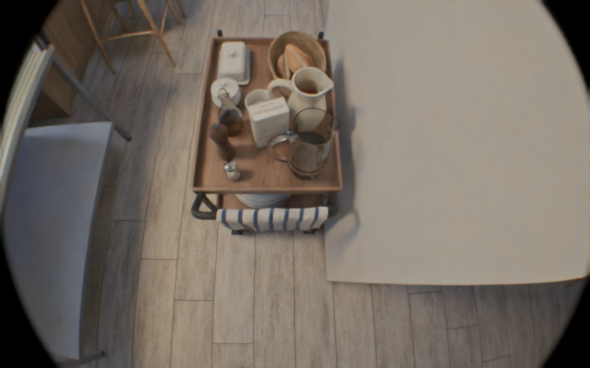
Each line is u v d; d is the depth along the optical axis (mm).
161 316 1251
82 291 1069
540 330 1325
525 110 233
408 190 489
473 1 291
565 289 1415
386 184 593
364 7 721
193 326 1248
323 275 1376
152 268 1326
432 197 409
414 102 462
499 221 271
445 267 370
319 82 712
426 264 423
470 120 318
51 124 1564
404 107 502
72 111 1606
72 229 1142
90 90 1669
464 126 330
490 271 281
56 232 1129
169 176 1501
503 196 266
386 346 1275
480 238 300
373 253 676
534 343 1298
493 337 1309
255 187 734
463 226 333
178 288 1303
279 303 1315
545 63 203
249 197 976
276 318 1290
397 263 533
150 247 1361
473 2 291
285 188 738
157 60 1783
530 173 230
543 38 200
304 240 1430
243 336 1251
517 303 1378
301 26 1977
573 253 180
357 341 1276
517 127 245
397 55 524
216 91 782
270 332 1266
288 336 1265
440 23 368
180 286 1307
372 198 685
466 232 327
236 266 1361
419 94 444
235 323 1269
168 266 1336
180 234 1397
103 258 1320
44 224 1135
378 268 640
